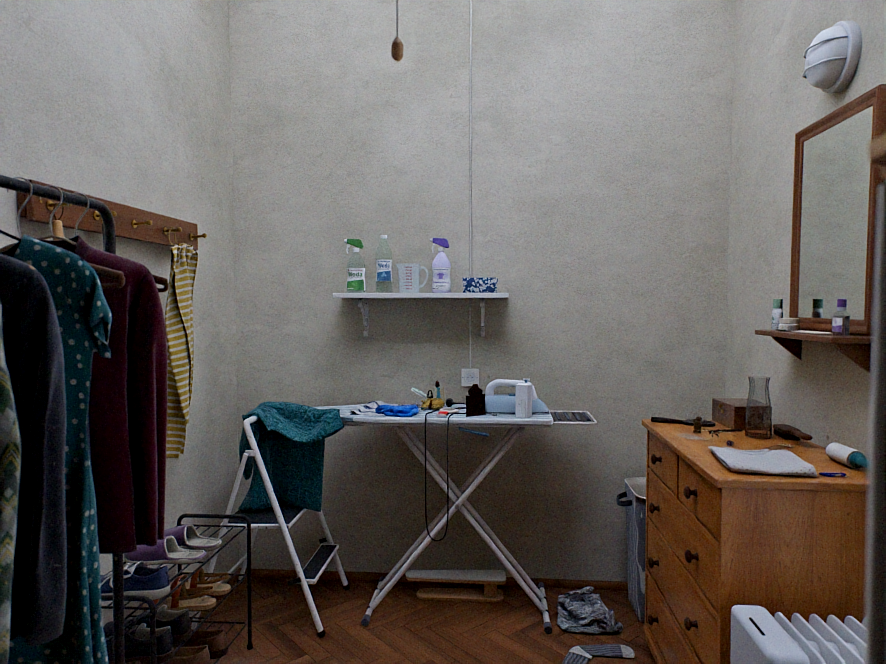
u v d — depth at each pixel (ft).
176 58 8.297
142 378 4.502
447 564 10.058
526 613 9.066
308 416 8.869
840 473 5.454
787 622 4.859
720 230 9.460
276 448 9.230
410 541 10.088
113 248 5.200
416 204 9.809
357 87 9.792
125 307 4.455
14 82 5.560
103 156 6.773
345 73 9.796
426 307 9.877
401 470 10.042
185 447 8.543
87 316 3.866
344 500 10.143
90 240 6.557
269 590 9.800
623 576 9.839
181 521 8.455
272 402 9.074
